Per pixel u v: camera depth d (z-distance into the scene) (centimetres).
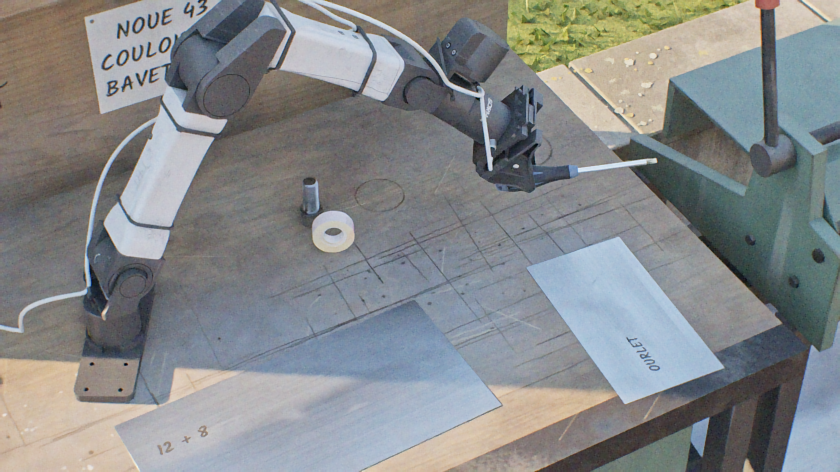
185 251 203.9
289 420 182.9
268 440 180.7
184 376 188.0
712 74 223.8
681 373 188.5
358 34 183.5
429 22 227.2
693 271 201.5
